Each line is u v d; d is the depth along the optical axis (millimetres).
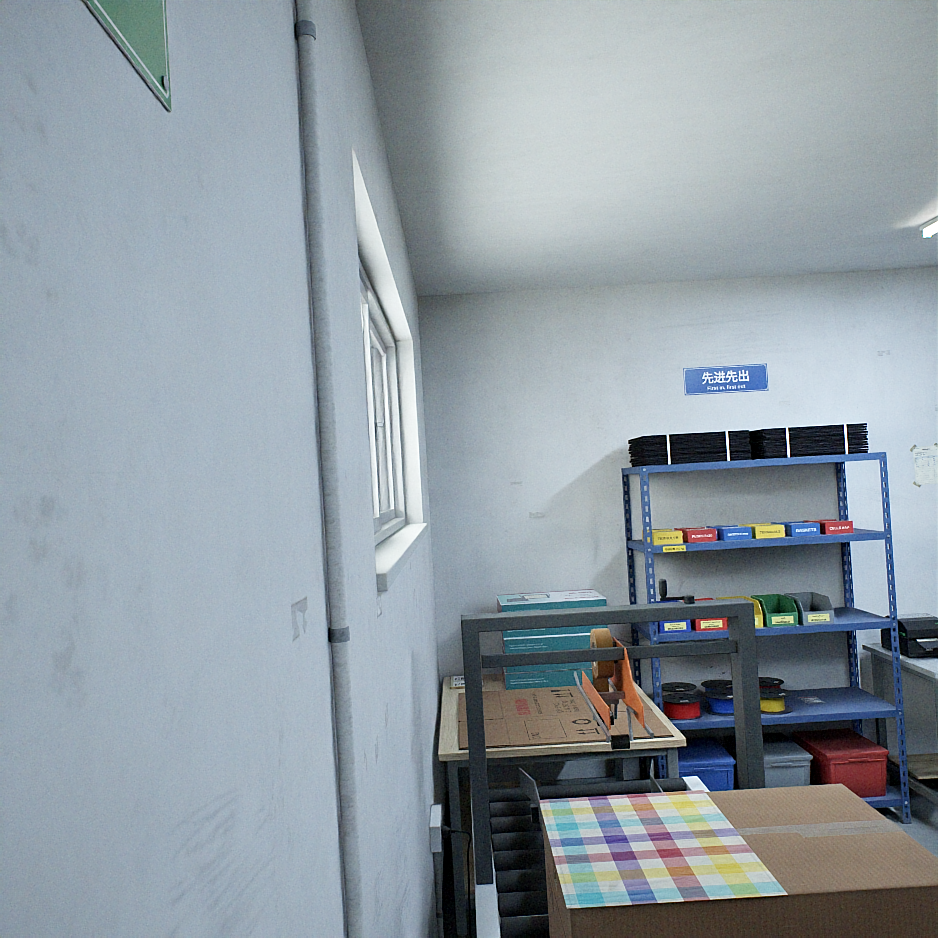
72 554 358
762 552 4782
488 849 2529
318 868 863
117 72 441
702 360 4798
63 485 353
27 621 318
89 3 404
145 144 477
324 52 1294
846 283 4810
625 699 2581
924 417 4800
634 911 1162
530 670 4322
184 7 568
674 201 3389
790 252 4304
